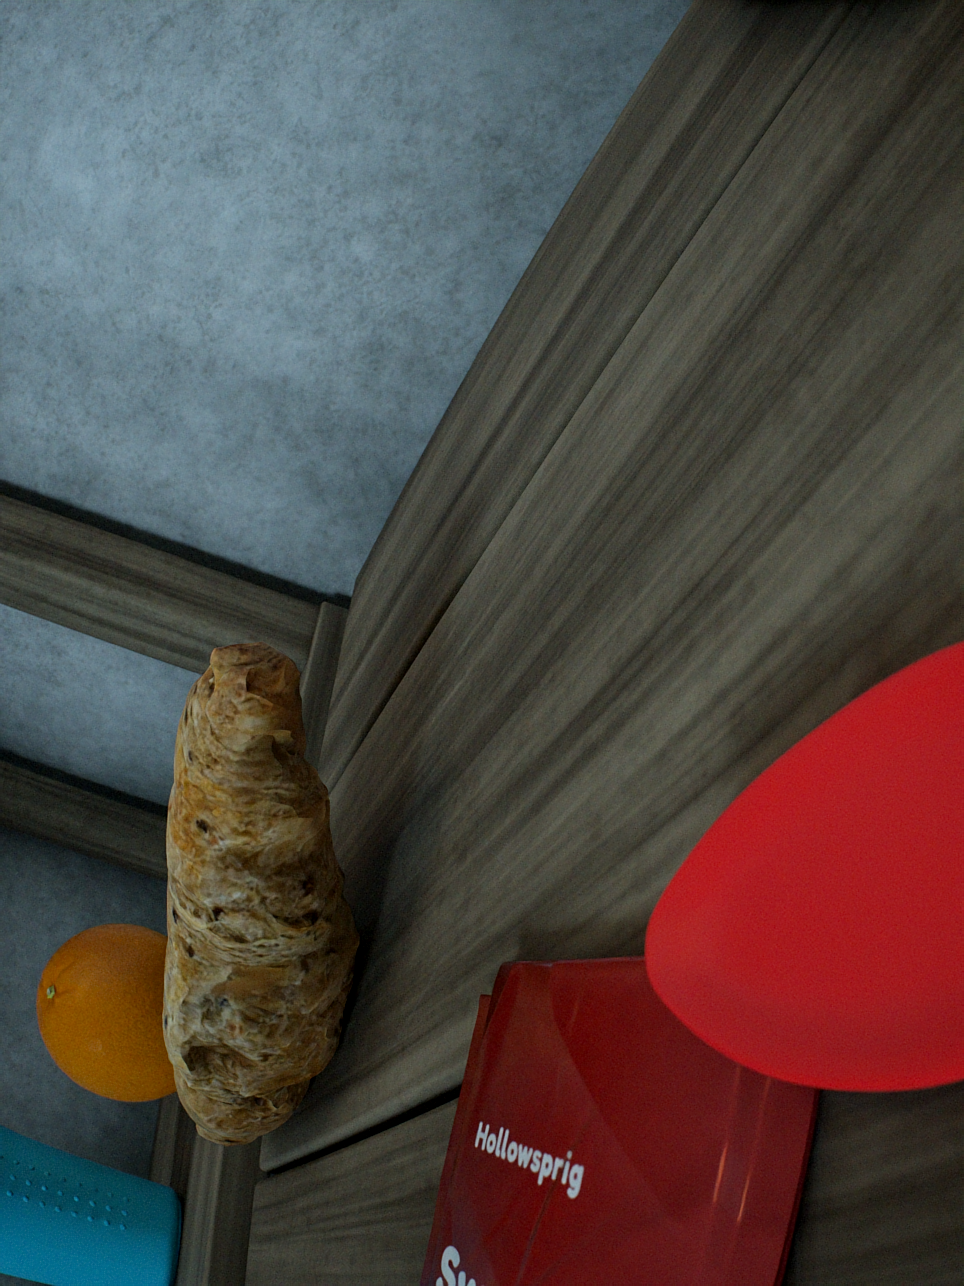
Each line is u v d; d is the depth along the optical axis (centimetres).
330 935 19.8
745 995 7.2
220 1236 24.8
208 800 17.6
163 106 28.1
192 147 29.6
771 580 11.0
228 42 26.3
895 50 11.1
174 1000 18.7
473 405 32.1
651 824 11.7
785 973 7.0
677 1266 7.0
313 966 19.3
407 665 28.4
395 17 25.9
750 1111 7.4
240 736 17.5
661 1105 8.4
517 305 31.3
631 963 10.2
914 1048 5.5
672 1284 6.9
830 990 6.5
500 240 32.9
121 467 41.4
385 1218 14.7
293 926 18.6
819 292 11.8
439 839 19.6
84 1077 30.2
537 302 28.4
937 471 8.5
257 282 34.3
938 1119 5.7
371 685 31.9
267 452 40.8
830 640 9.5
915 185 10.0
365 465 41.3
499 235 32.7
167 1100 47.2
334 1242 16.7
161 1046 30.9
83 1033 29.8
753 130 15.9
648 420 16.4
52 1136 47.5
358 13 25.7
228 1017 18.5
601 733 14.0
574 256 26.0
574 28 26.1
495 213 32.0
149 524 44.1
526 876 14.8
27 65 25.9
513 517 22.6
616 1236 8.0
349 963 20.6
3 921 55.3
